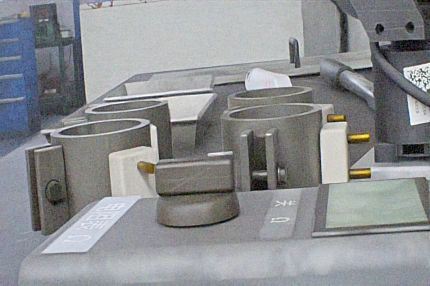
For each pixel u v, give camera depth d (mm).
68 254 288
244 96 620
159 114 590
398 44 512
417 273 263
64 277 284
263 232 288
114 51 2147
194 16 2125
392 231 272
